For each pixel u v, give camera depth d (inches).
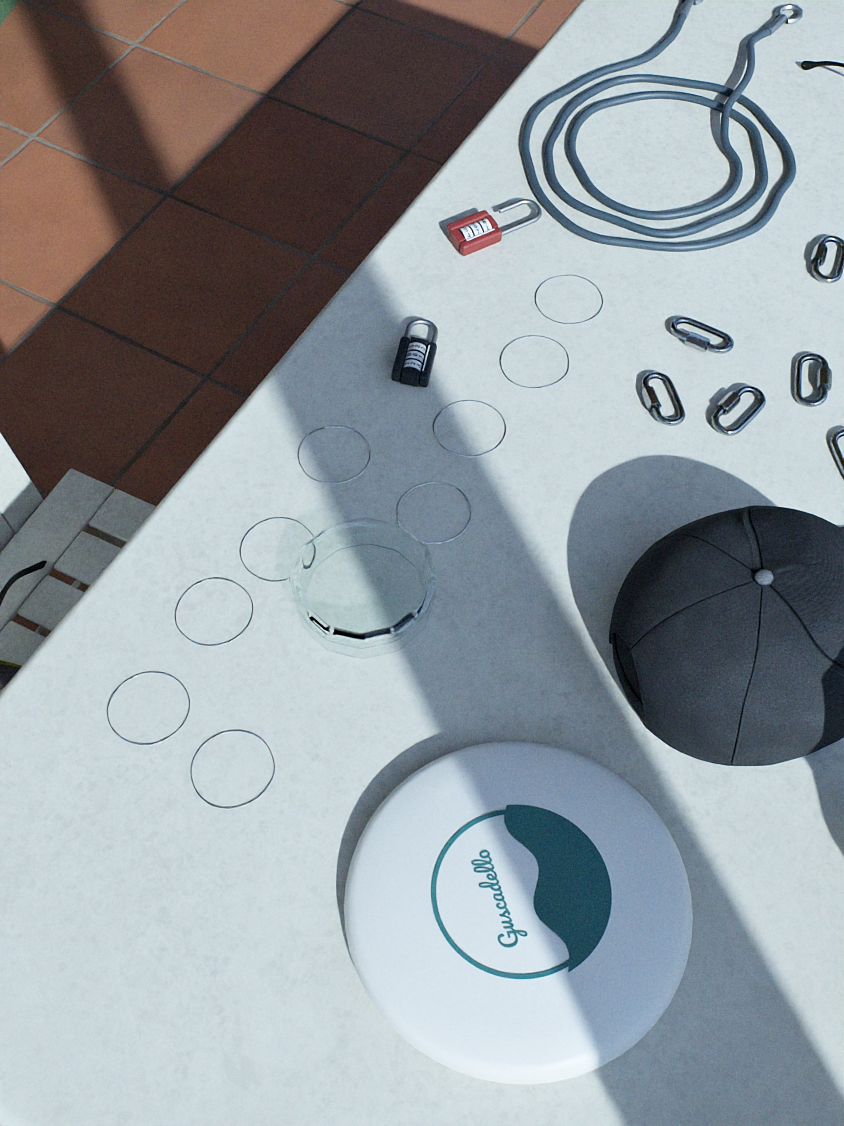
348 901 34.79
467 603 40.42
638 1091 32.83
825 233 48.53
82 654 39.74
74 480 56.99
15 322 85.49
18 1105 32.95
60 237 89.55
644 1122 32.45
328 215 90.19
